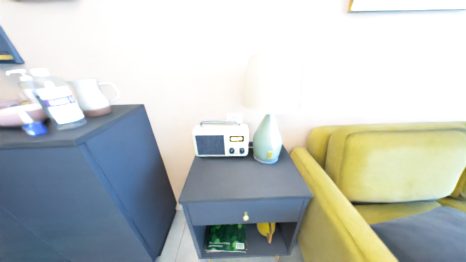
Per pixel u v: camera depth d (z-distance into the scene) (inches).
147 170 27.61
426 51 24.34
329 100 27.96
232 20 21.65
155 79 25.31
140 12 20.93
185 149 32.52
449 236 15.35
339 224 17.20
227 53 23.70
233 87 26.32
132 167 23.61
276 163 24.71
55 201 19.59
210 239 28.97
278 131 23.02
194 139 24.16
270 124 22.26
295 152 29.63
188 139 31.30
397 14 21.83
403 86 27.05
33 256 26.47
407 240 16.12
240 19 21.62
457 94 28.07
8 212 20.45
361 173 21.97
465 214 18.31
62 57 23.35
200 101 27.39
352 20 22.04
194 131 23.73
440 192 22.21
